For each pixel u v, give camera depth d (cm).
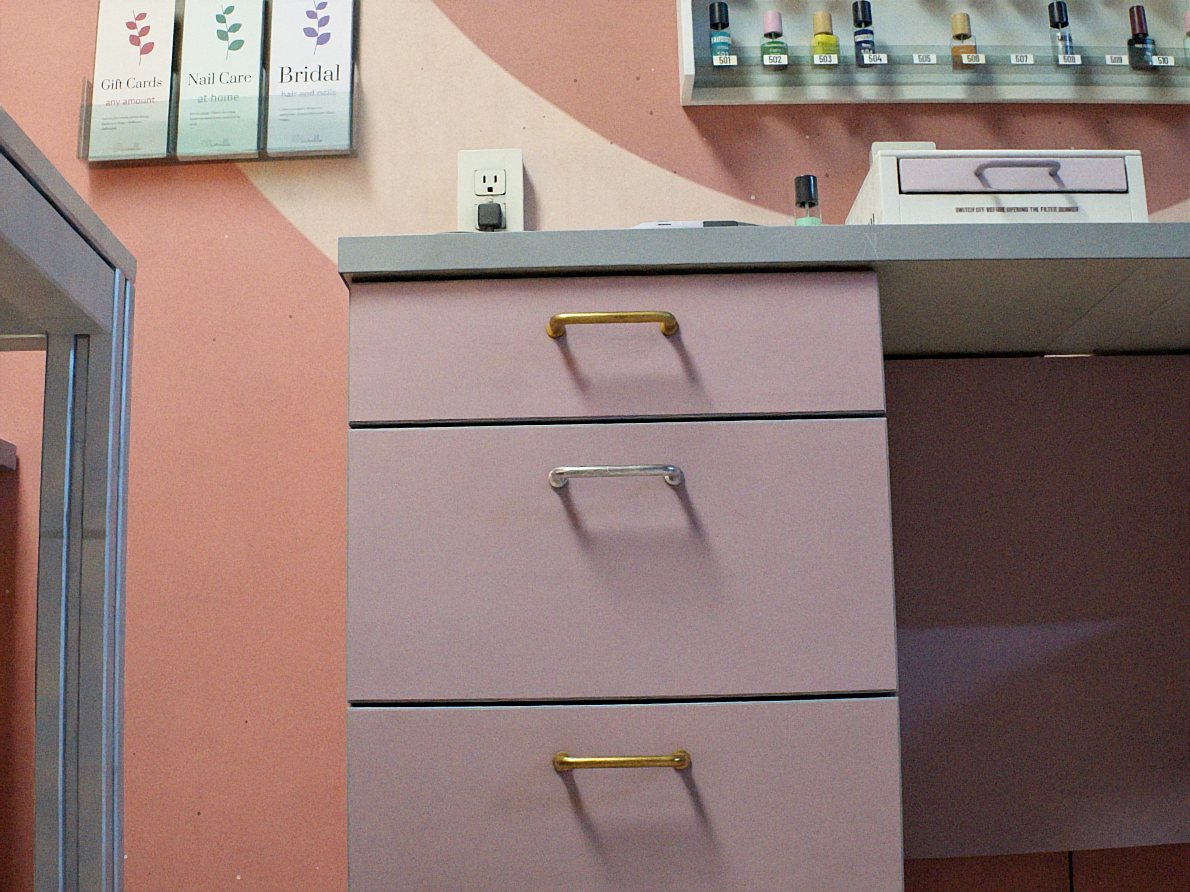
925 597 160.6
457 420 131.0
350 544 129.3
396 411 131.2
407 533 129.3
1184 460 162.0
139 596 171.2
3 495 173.9
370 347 132.3
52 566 81.8
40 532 82.2
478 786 125.3
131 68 180.4
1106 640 159.0
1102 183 137.2
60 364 83.8
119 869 81.8
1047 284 138.8
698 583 127.6
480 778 125.4
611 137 178.8
